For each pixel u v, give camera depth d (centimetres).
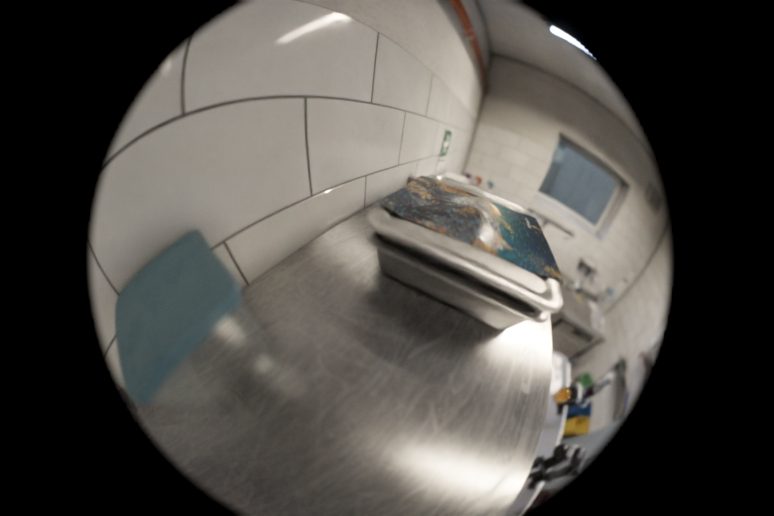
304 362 16.3
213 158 12.0
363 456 10.2
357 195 37.2
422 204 26.7
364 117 27.0
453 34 30.5
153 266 8.4
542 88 74.0
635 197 53.1
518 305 16.2
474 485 7.1
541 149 108.8
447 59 37.6
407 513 5.4
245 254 20.6
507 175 142.4
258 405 11.9
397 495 7.2
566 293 136.1
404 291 24.7
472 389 15.2
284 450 9.3
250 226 19.9
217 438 7.7
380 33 16.7
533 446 8.7
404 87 30.5
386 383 15.7
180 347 5.4
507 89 94.8
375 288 24.6
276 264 26.3
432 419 13.0
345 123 24.5
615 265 96.6
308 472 8.2
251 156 15.6
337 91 19.6
